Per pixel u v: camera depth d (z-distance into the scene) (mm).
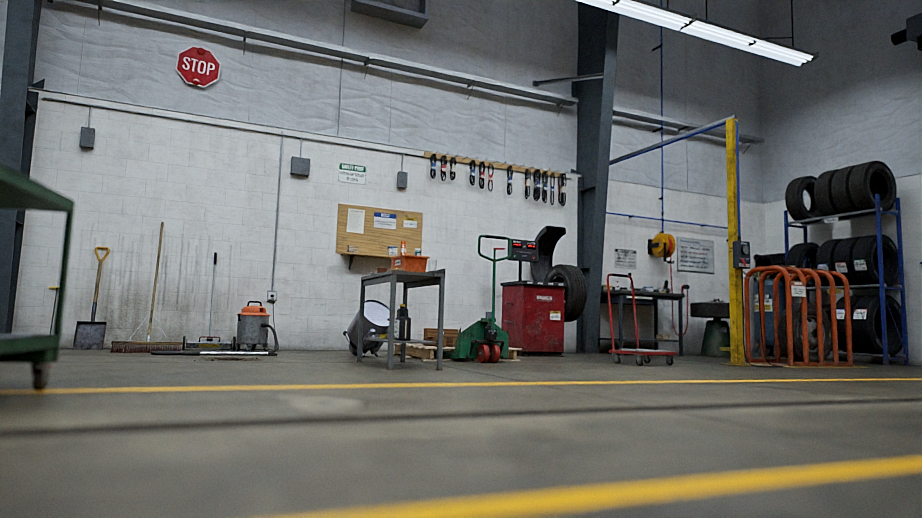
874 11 9231
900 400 3498
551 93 8763
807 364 6928
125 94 6684
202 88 7006
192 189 6730
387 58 7743
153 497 1183
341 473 1407
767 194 10717
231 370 4046
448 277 7924
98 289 6150
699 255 9788
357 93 7776
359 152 7575
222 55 7136
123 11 6752
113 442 1679
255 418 2141
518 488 1324
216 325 6702
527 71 8935
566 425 2194
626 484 1388
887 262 8411
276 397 2727
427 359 5680
